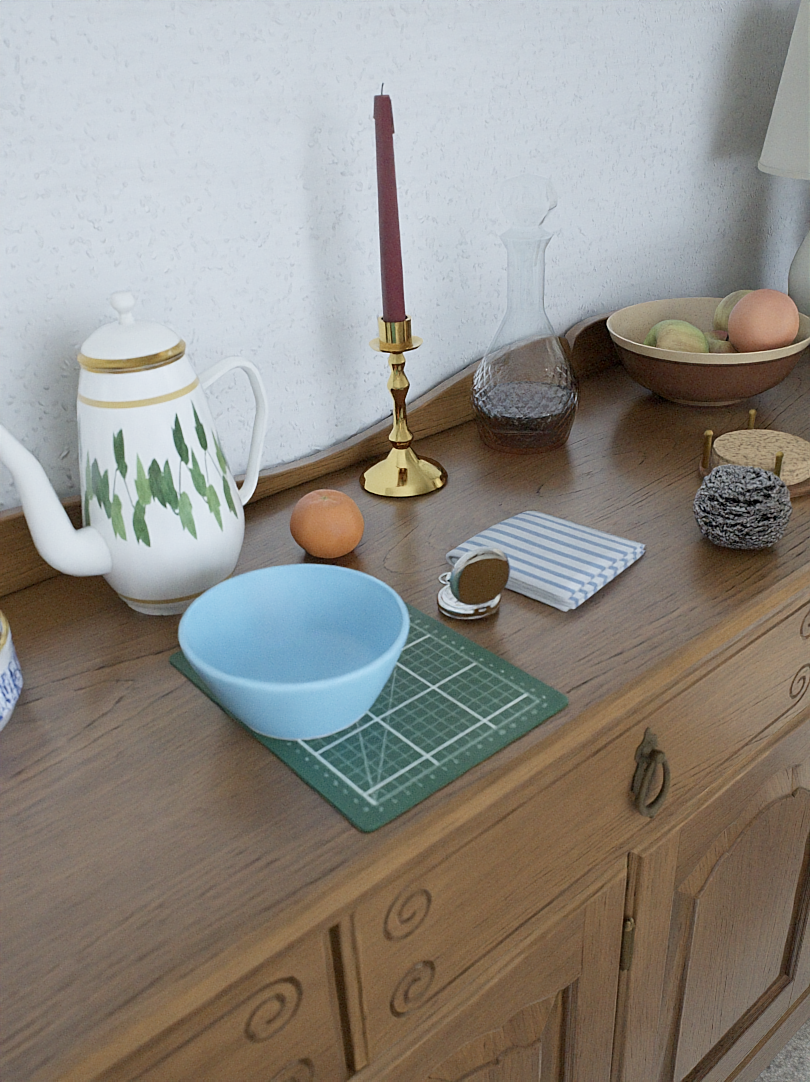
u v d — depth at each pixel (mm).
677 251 1298
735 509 789
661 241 1268
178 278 844
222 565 758
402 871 551
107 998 465
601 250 1196
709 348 1095
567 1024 838
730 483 791
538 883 705
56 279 776
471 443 1046
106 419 689
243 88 824
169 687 684
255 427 817
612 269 1222
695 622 722
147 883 527
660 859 834
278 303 919
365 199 943
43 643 742
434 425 1067
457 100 975
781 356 1018
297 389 967
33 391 794
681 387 1051
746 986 1120
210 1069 532
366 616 684
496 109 1012
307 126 875
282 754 611
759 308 1026
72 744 634
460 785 582
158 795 587
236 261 875
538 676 673
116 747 629
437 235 1017
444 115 971
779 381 1060
